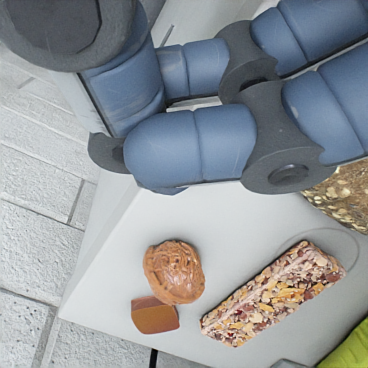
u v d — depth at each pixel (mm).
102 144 59
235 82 62
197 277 167
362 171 129
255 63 58
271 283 188
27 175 416
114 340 281
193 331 234
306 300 195
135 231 187
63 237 355
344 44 53
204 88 64
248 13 138
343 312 221
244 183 51
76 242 358
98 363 257
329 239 188
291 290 188
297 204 176
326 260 178
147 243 192
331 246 190
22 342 242
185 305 220
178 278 163
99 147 60
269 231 185
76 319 229
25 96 621
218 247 192
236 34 64
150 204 177
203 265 200
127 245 193
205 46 63
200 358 251
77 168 492
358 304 216
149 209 179
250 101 52
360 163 129
